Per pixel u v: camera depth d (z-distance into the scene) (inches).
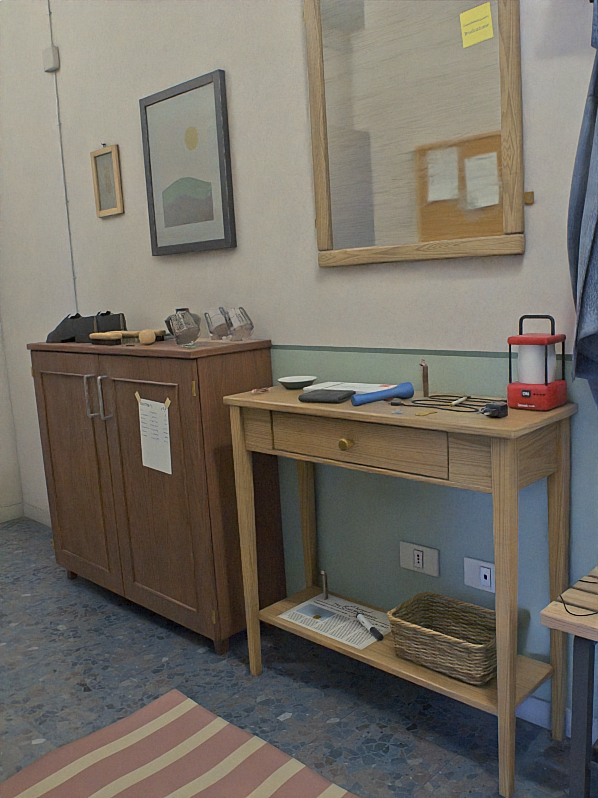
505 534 55.00
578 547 62.90
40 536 130.37
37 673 82.91
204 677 80.42
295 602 81.28
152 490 87.32
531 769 62.03
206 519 80.93
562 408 58.94
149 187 95.82
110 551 97.11
